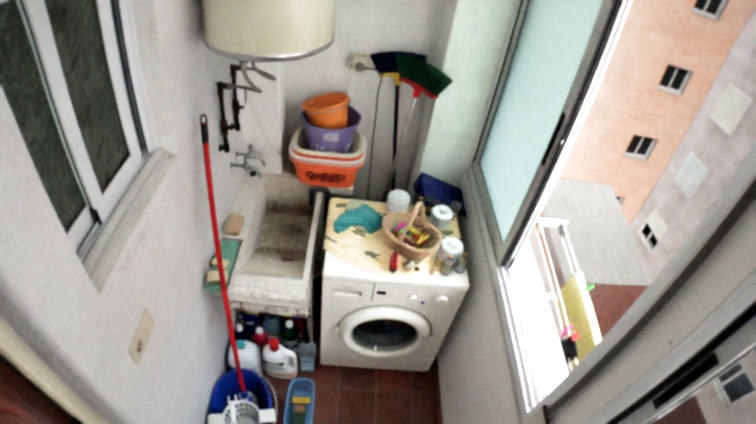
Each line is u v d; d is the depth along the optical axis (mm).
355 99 2088
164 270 1211
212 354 1764
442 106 1855
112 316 894
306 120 2014
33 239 595
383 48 1901
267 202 2267
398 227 1747
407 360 2119
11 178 527
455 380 1864
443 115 1886
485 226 1735
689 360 596
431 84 1763
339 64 1959
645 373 674
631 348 729
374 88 2045
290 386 1985
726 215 531
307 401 2005
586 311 1473
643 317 687
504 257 1518
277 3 1042
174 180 1237
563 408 940
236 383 1903
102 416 936
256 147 2059
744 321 496
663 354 634
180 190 1294
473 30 1609
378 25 1824
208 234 1627
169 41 1054
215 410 1732
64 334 690
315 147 1981
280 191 2212
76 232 884
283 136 2089
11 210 533
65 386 778
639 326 694
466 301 1854
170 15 1025
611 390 766
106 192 975
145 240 1067
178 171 1261
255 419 1925
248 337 2150
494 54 1676
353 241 1774
